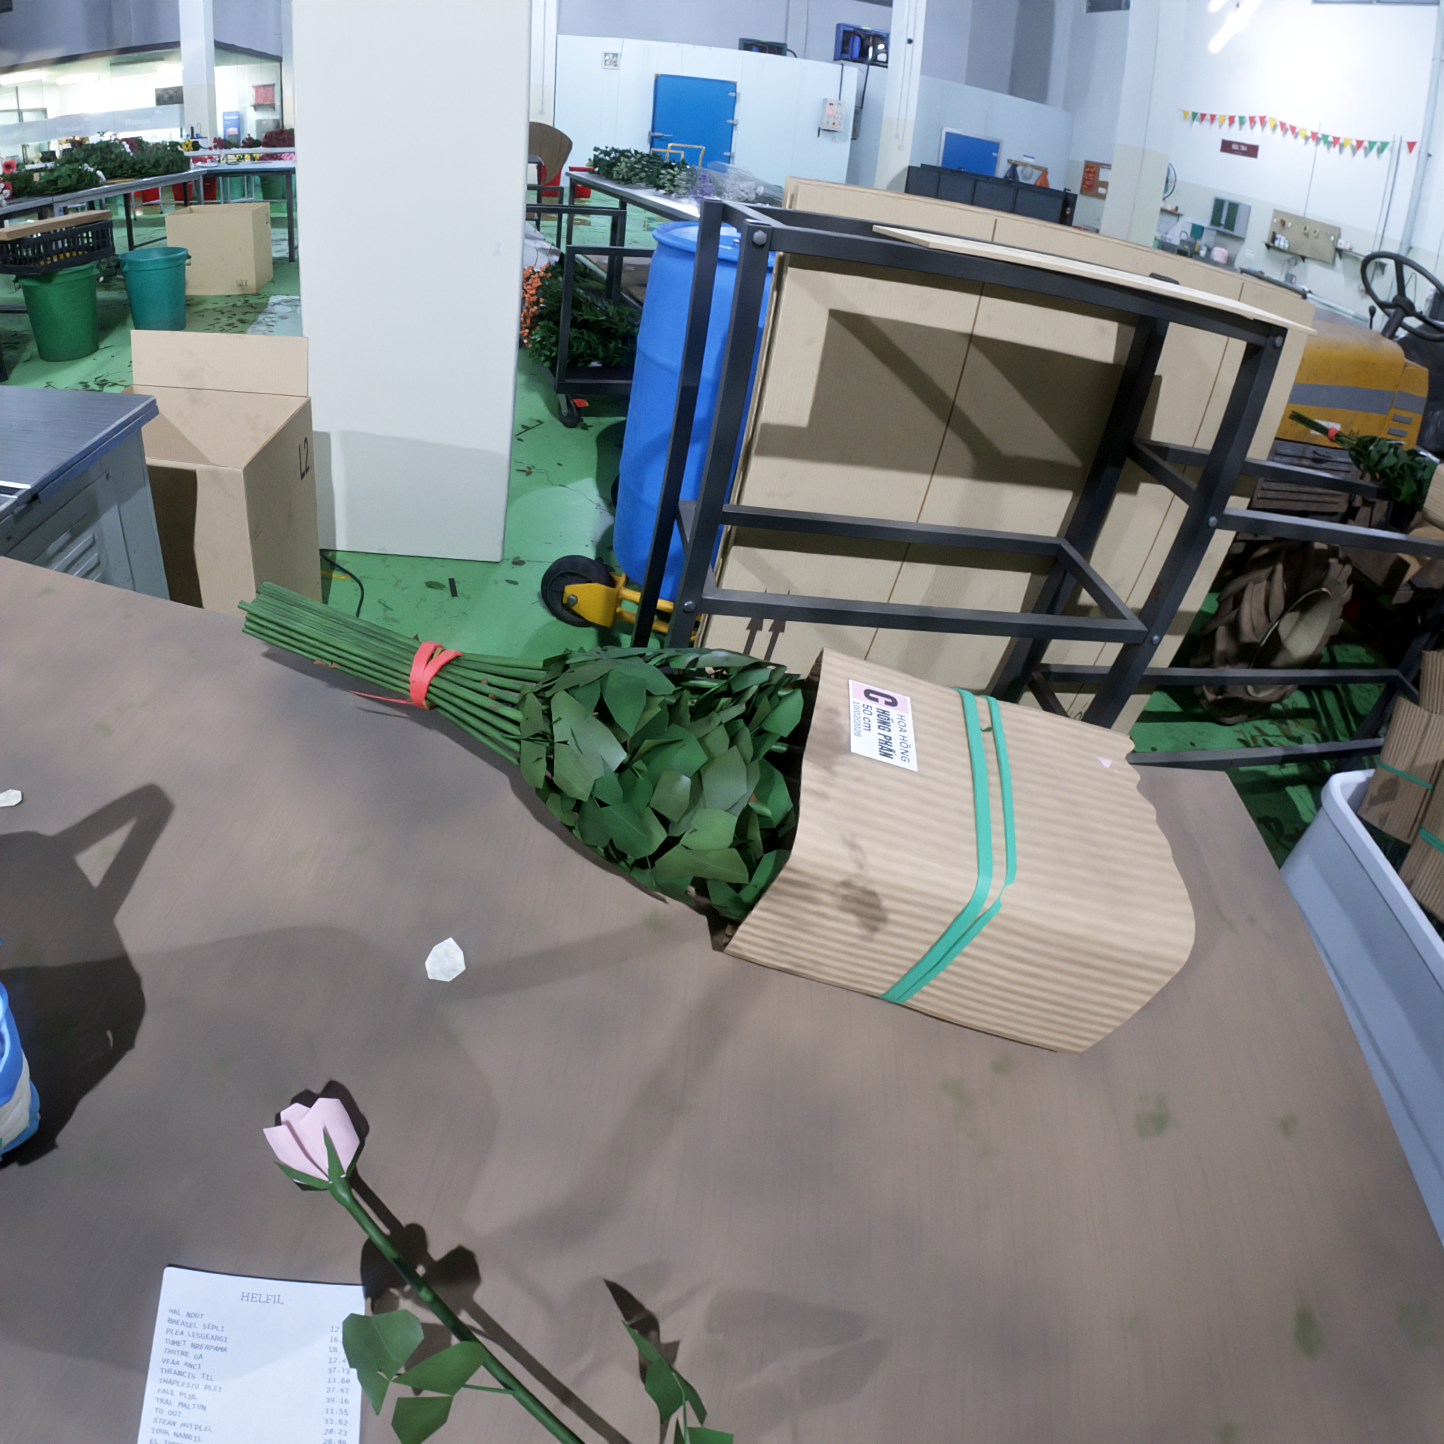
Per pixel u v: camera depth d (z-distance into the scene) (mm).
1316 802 898
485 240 1620
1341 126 4724
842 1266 169
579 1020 287
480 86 1466
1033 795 246
